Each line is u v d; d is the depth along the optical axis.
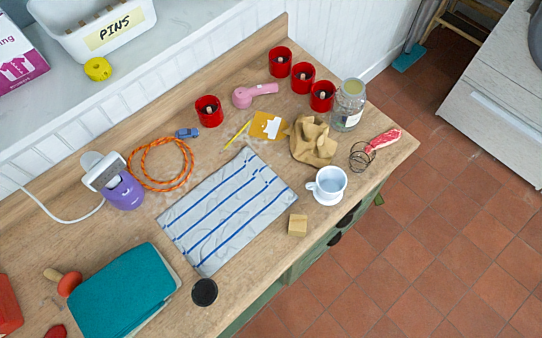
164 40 0.719
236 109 1.232
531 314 1.778
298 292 1.842
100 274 0.911
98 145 1.080
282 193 1.075
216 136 1.188
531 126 1.814
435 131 2.225
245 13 1.158
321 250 1.722
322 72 1.290
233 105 1.239
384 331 1.758
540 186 1.986
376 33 1.985
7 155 0.632
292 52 1.334
